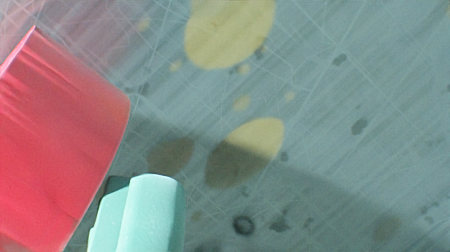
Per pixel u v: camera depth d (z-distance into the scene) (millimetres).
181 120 159
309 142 163
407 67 157
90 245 90
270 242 172
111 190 103
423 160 166
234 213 168
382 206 169
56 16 149
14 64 104
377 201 169
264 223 170
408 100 160
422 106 161
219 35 152
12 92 100
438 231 173
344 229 171
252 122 160
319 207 169
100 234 93
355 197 168
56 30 150
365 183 167
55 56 113
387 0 151
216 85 157
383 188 168
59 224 96
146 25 151
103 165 104
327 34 154
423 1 152
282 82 157
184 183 165
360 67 157
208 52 154
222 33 152
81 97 109
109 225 95
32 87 103
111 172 163
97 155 104
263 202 168
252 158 163
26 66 105
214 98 158
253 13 151
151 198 101
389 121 162
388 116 161
